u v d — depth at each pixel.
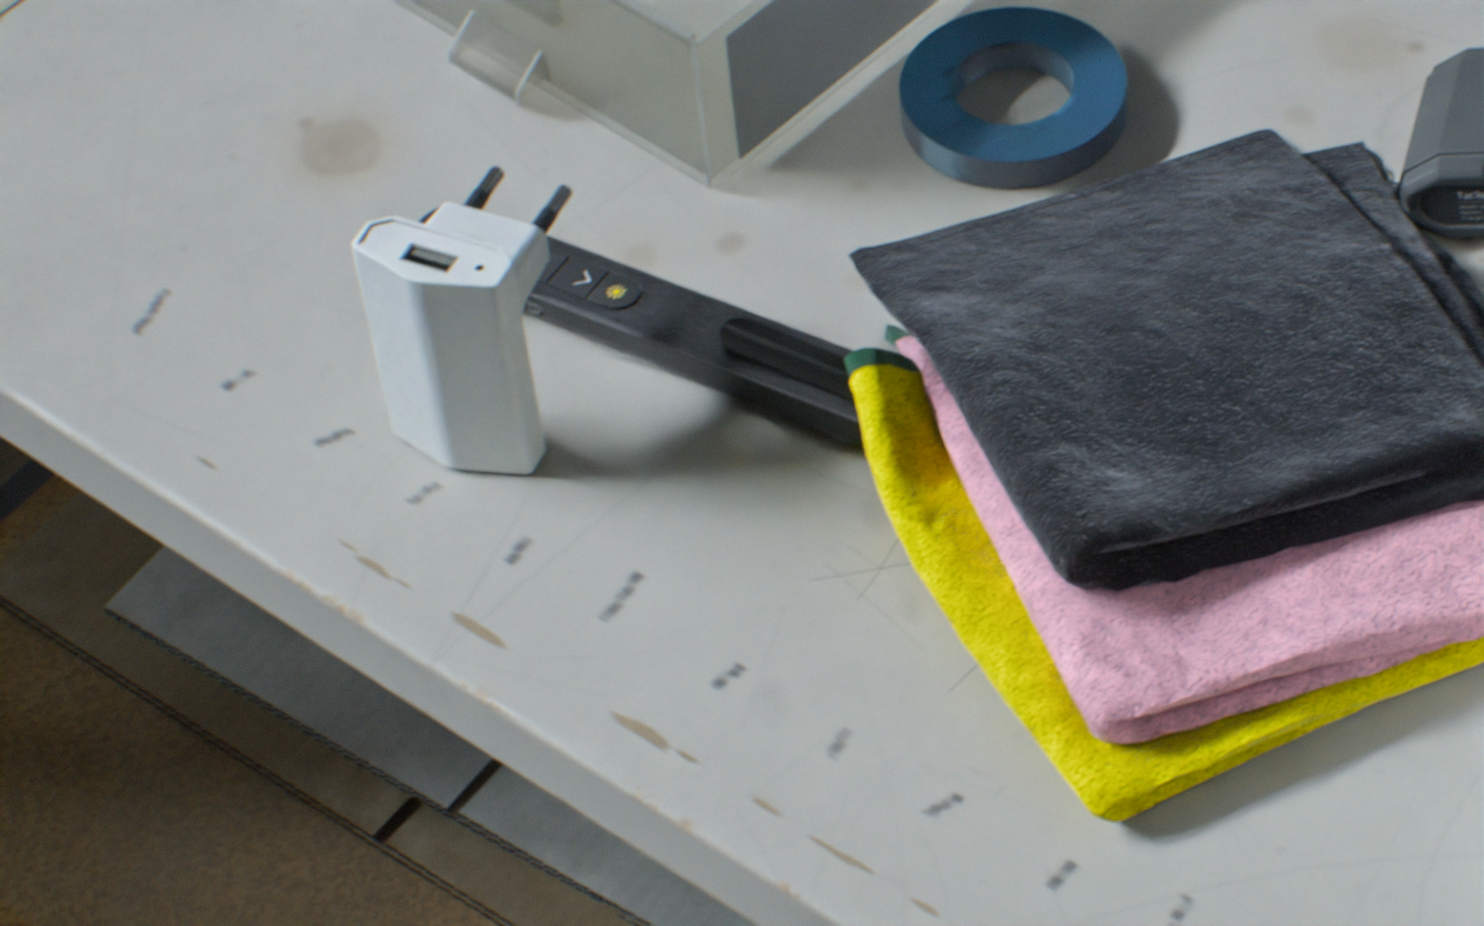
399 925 1.545
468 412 0.934
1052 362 0.937
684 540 0.937
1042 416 0.921
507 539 0.938
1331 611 0.898
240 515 0.943
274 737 1.585
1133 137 1.026
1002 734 0.898
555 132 1.031
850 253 0.990
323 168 1.023
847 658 0.913
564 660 0.913
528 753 0.909
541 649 0.915
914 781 0.889
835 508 0.943
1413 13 1.057
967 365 0.934
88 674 1.630
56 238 1.008
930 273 0.977
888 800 0.886
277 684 1.593
